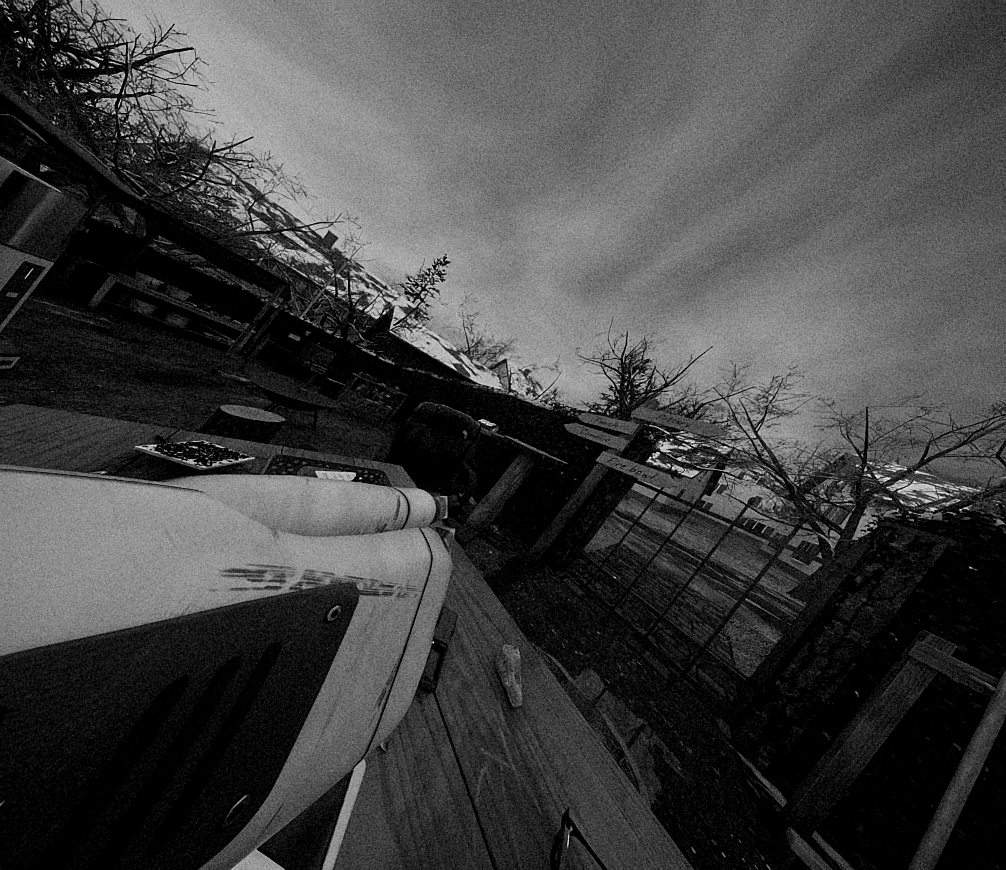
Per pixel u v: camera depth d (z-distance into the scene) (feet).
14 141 3.521
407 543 0.209
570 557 6.099
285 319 17.536
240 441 1.819
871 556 3.458
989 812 2.497
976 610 2.963
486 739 0.745
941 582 3.438
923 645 2.627
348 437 9.200
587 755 0.817
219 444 1.664
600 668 3.674
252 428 4.992
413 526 0.233
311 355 16.794
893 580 3.253
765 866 2.257
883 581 3.293
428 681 0.795
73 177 10.884
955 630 3.007
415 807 0.569
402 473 2.599
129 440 1.333
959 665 2.476
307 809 0.415
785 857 2.308
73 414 1.343
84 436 1.225
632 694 3.467
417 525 0.238
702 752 3.073
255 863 0.337
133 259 12.611
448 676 0.870
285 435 6.952
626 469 5.240
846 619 3.324
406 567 0.192
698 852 2.154
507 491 6.052
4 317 4.100
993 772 2.572
